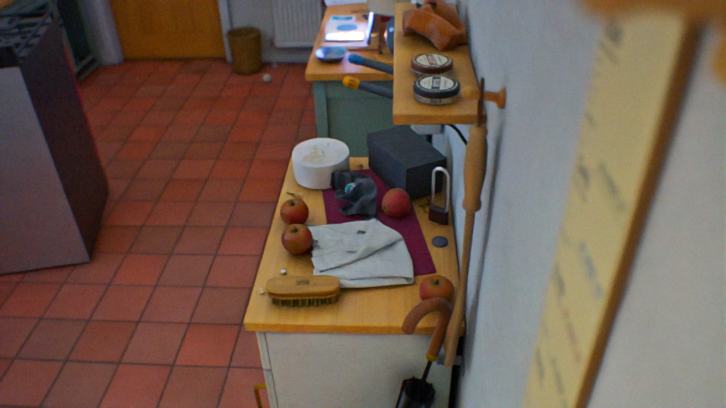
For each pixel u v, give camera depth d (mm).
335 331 1156
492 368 833
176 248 2585
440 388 1253
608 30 355
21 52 2110
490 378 848
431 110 916
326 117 2239
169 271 2461
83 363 2064
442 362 1201
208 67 4305
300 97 3829
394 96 962
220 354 2087
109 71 4309
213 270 2459
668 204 297
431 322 1142
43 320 2241
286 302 1198
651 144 296
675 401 285
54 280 2430
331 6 2777
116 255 2555
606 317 367
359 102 2209
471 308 1070
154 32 4344
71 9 4135
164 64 4383
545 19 549
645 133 301
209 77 4149
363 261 1260
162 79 4148
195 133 3463
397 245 1326
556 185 510
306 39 4107
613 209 346
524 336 630
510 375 702
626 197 327
